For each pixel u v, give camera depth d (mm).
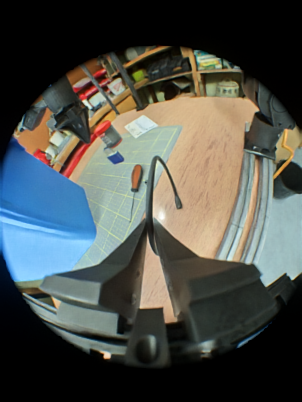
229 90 676
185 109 299
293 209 517
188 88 978
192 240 157
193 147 220
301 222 449
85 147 661
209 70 501
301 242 407
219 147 193
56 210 160
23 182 109
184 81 855
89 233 218
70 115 106
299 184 418
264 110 65
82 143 740
